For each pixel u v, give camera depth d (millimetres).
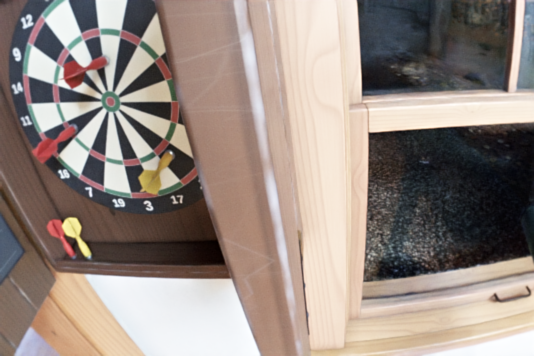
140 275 509
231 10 56
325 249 572
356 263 718
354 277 744
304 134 458
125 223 550
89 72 393
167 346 856
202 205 516
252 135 70
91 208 538
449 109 517
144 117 426
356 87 551
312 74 413
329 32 383
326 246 568
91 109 422
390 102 547
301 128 454
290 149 407
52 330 626
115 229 560
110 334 704
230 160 72
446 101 525
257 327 107
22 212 458
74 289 611
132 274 510
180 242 564
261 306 100
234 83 64
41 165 495
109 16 354
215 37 59
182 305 727
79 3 344
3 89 420
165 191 490
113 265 502
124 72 393
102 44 373
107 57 379
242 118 67
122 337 752
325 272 605
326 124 448
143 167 469
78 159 469
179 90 64
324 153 472
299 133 458
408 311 818
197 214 527
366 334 789
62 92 409
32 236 487
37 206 495
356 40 508
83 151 460
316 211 528
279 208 82
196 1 55
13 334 375
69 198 530
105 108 421
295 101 434
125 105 418
